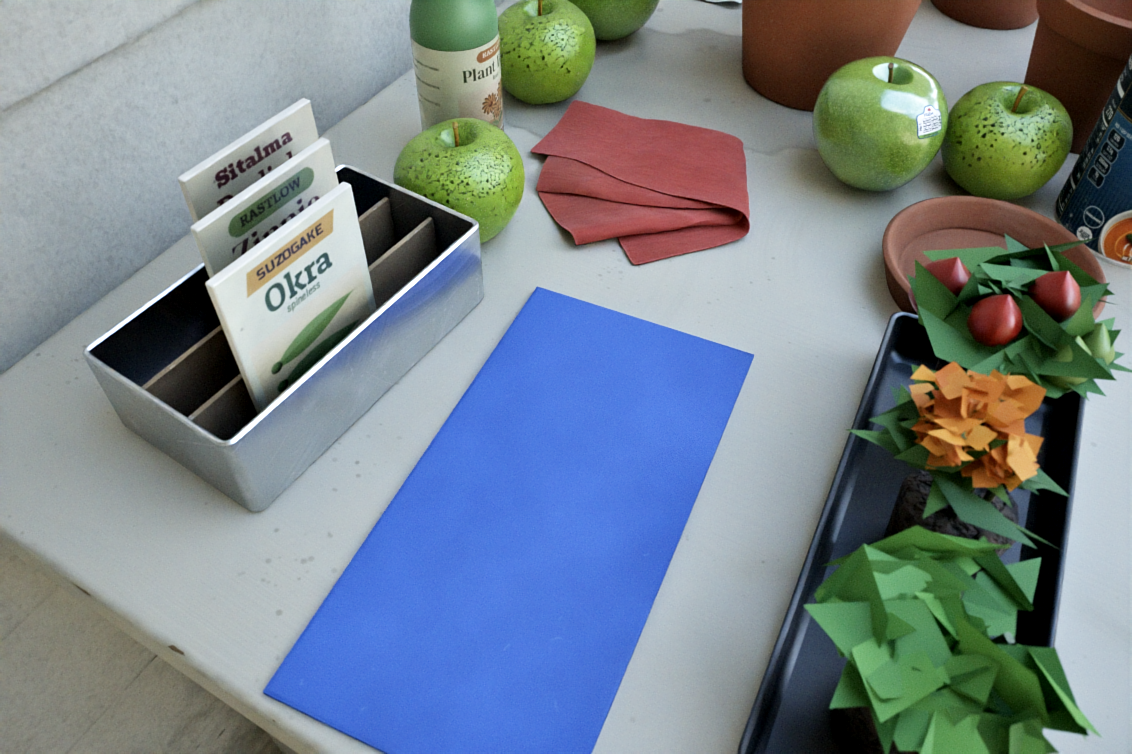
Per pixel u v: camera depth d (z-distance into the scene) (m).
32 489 0.416
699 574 0.391
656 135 0.604
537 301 0.501
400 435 0.440
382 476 0.424
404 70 0.705
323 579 0.387
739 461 0.432
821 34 0.585
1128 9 0.606
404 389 0.460
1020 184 0.543
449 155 0.490
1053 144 0.529
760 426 0.447
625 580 0.385
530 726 0.343
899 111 0.514
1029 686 0.252
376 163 0.592
